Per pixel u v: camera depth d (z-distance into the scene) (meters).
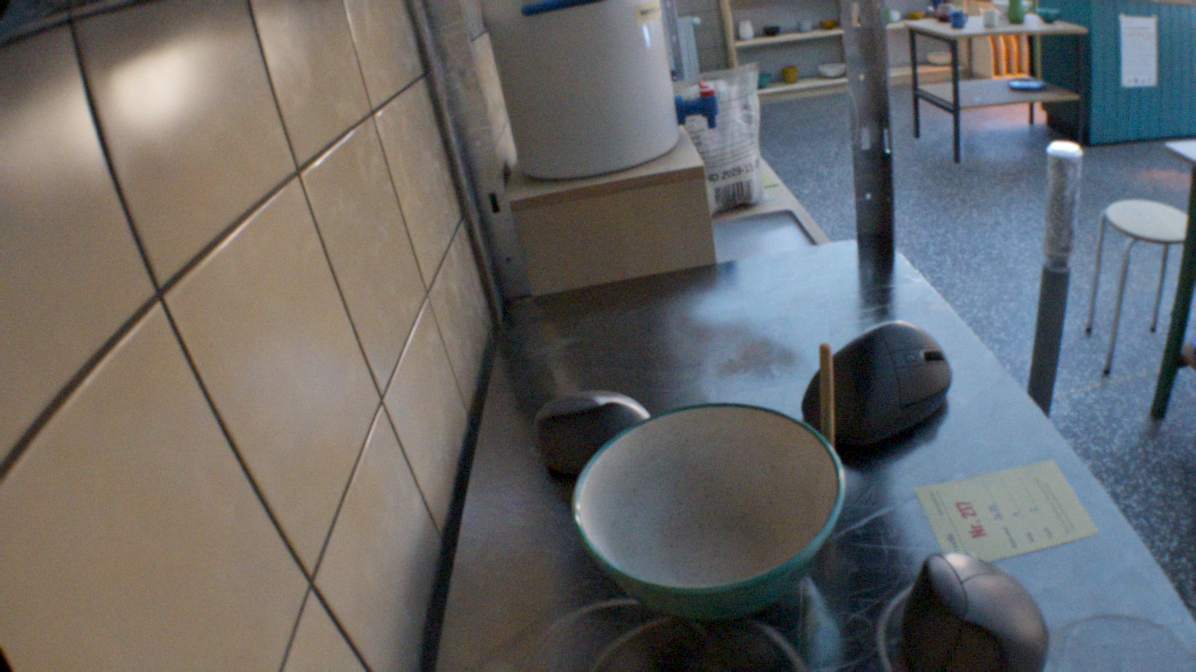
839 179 3.698
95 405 0.187
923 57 5.554
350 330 0.406
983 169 3.512
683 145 0.929
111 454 0.191
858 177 0.762
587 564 0.447
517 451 0.564
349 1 0.470
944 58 5.323
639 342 0.679
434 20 0.666
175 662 0.195
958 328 0.598
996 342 2.166
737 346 0.641
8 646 0.120
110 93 0.207
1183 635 0.289
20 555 0.139
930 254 2.776
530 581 0.441
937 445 0.478
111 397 0.196
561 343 0.705
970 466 0.452
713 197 1.159
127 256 0.214
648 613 0.404
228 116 0.294
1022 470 0.436
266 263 0.318
